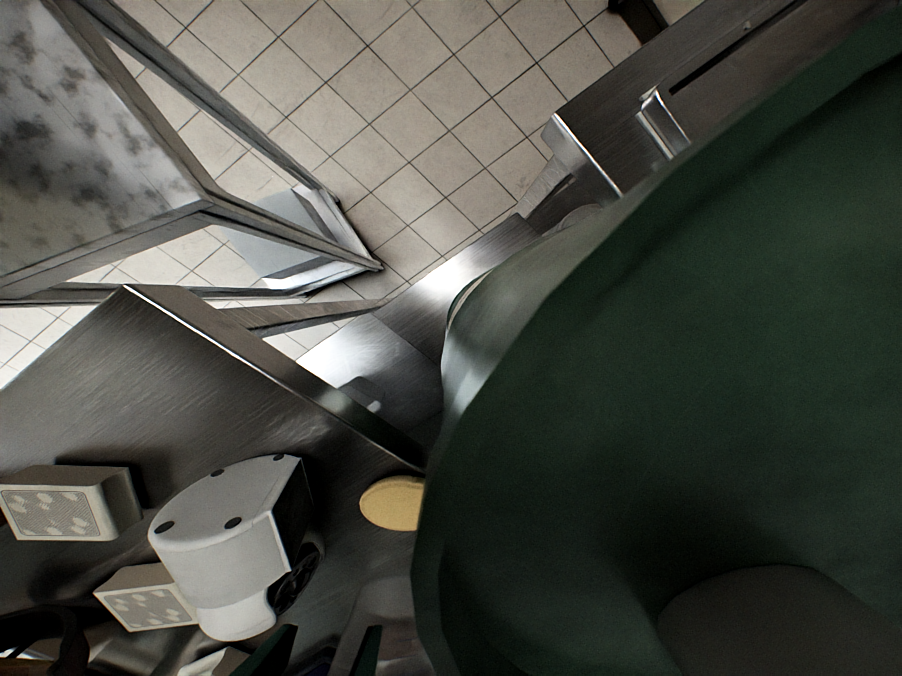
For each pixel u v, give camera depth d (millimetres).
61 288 375
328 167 898
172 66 370
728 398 50
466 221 968
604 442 52
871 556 66
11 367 1058
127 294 177
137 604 229
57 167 250
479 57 827
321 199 797
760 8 238
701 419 51
